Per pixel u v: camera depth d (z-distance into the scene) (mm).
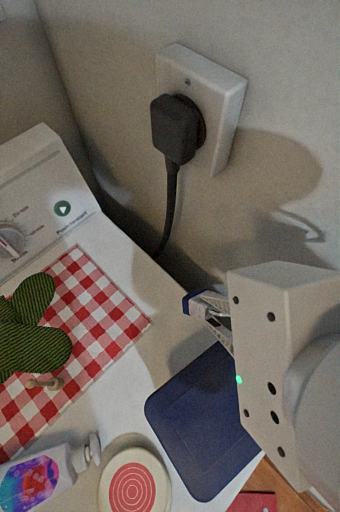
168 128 302
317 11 199
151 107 301
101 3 352
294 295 154
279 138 290
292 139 279
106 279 540
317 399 123
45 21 479
